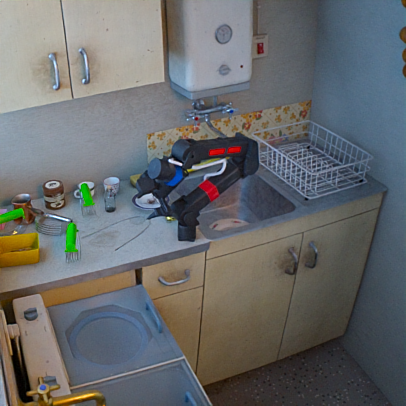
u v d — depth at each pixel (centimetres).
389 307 161.3
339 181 166.4
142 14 139.3
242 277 161.4
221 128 190.9
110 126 183.8
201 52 155.5
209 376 183.5
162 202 146.8
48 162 186.6
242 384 191.8
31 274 151.1
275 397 181.7
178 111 185.2
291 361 195.6
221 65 158.6
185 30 153.9
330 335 187.8
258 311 171.0
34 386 113.8
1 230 176.4
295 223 154.7
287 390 183.1
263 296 167.8
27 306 139.8
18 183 188.7
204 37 153.4
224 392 190.4
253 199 185.8
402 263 152.1
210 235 152.7
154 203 173.4
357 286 176.7
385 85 147.2
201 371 181.1
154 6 138.7
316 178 157.4
